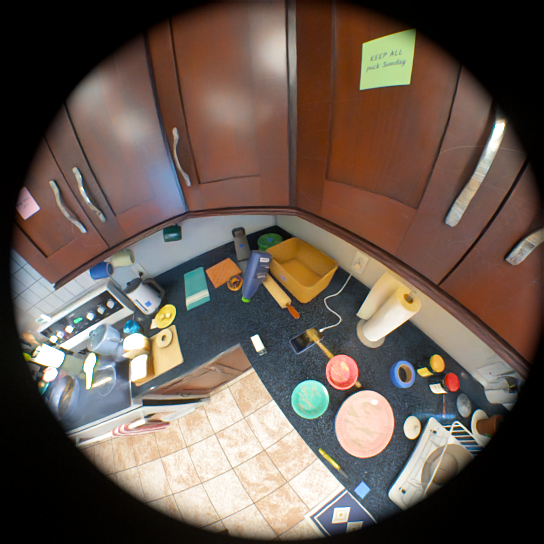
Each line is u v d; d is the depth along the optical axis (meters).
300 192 0.324
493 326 0.067
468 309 0.107
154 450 0.418
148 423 0.335
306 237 0.880
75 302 0.338
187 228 0.715
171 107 0.182
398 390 0.326
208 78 0.147
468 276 0.096
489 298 0.073
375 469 0.148
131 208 0.287
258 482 0.392
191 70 0.127
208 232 0.820
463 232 0.091
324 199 0.275
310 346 0.517
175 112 0.193
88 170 0.145
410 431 0.196
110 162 0.182
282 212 0.382
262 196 0.357
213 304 0.687
